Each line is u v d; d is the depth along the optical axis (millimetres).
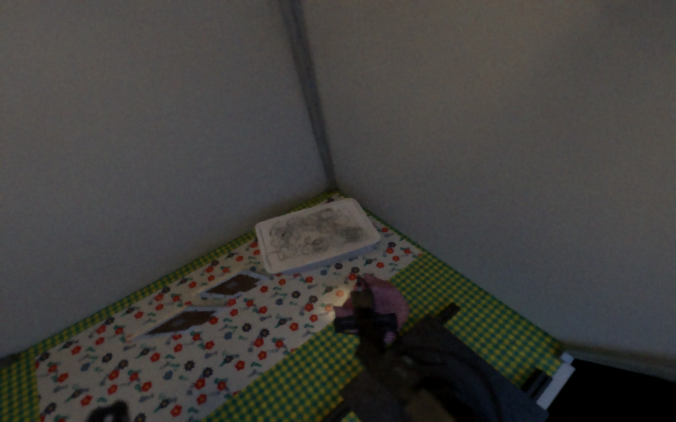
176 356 713
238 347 719
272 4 440
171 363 702
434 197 596
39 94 355
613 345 523
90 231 573
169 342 739
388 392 604
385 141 569
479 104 340
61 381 689
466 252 687
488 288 757
